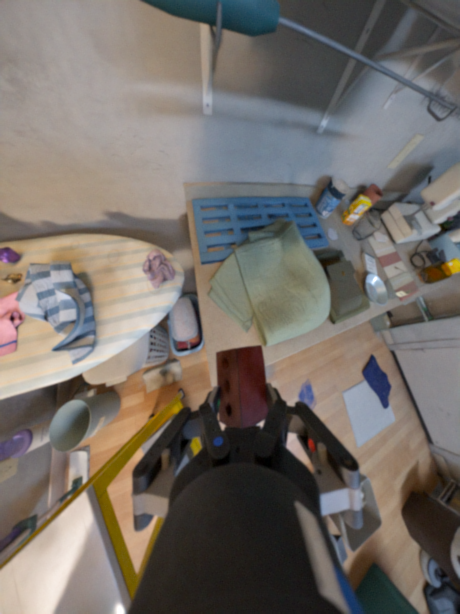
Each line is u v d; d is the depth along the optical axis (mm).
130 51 224
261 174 492
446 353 1182
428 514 1023
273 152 439
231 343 371
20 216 362
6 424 608
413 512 1074
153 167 379
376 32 277
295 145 437
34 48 194
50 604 191
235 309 386
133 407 984
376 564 965
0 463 546
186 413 115
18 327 297
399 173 663
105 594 205
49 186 334
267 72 291
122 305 360
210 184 458
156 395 1037
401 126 466
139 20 204
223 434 83
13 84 211
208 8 90
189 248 712
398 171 650
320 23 253
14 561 195
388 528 1066
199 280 404
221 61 262
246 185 494
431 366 1286
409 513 1081
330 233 586
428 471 1275
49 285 280
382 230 693
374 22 264
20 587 189
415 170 674
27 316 306
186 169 410
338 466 67
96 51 214
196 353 1186
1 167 279
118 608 204
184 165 399
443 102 188
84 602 198
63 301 295
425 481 1240
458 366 1123
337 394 1325
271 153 440
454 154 649
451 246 716
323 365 1384
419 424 1408
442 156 640
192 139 354
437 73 362
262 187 519
